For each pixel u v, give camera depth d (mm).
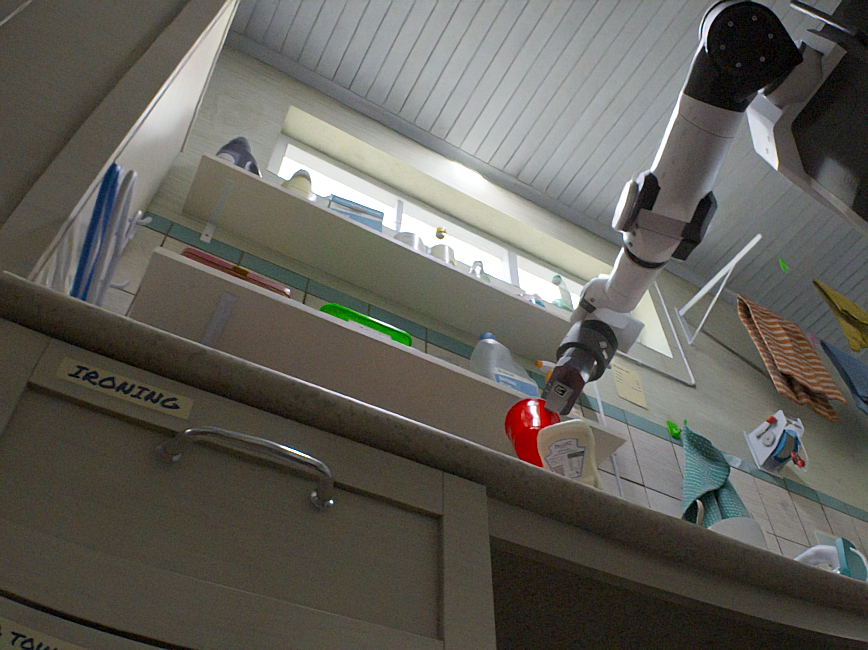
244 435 541
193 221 1576
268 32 2234
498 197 2491
